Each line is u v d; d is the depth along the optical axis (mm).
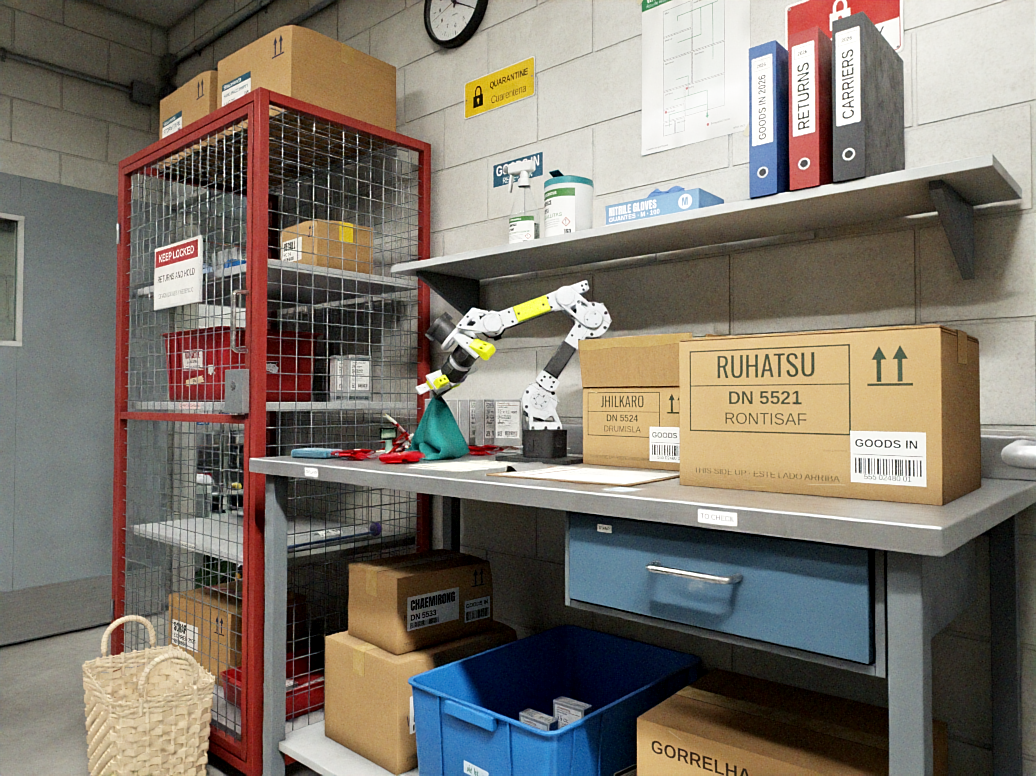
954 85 1513
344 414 2865
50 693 2767
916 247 1555
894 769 924
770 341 1205
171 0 3682
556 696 1937
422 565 1918
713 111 1863
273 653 1878
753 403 1220
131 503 3706
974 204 1453
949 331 1098
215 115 2241
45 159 3545
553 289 2192
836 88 1376
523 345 2265
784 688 1444
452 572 1892
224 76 2449
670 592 1134
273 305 2957
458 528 2349
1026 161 1429
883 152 1427
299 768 2205
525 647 1865
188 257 2327
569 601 1274
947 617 1170
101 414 3604
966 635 1481
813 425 1159
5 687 2824
